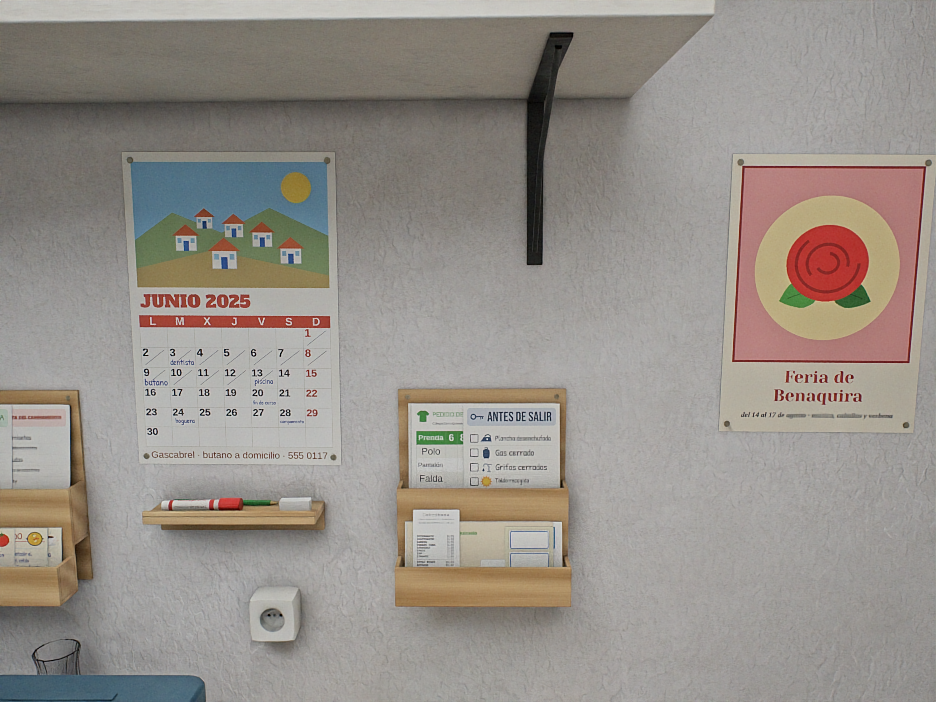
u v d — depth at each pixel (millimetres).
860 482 1186
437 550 1142
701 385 1169
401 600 1119
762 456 1182
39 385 1183
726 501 1193
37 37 775
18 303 1166
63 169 1138
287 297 1158
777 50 1100
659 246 1141
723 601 1216
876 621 1217
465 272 1150
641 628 1224
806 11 1093
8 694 1031
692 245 1140
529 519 1148
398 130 1123
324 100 1112
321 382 1175
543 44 813
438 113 1119
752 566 1207
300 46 816
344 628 1231
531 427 1164
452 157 1127
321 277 1153
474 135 1123
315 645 1236
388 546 1211
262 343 1168
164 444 1192
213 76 954
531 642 1230
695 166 1124
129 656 1243
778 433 1177
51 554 1159
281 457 1192
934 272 1140
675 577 1211
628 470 1189
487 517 1148
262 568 1219
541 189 1127
